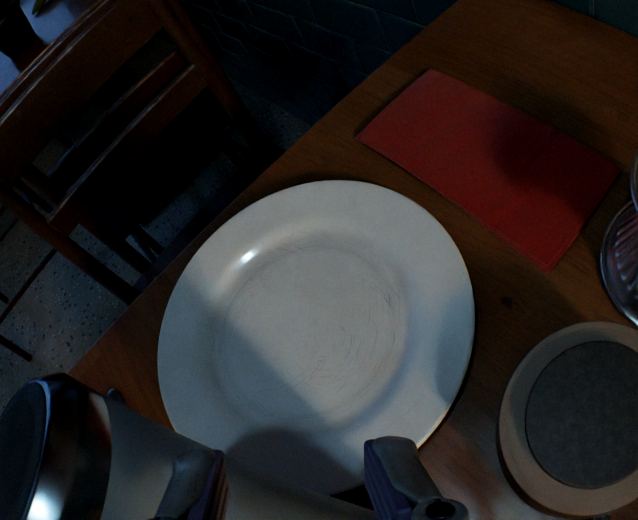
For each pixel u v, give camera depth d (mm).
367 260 382
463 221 382
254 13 1189
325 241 404
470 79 452
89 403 129
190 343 393
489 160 391
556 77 418
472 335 315
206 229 472
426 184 410
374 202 395
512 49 453
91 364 442
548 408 231
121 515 112
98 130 799
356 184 408
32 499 99
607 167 350
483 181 384
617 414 214
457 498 284
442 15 513
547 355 252
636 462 198
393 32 802
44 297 1673
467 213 382
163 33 2180
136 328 443
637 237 285
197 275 422
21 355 1505
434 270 350
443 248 354
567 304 320
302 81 1328
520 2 485
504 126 401
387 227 382
